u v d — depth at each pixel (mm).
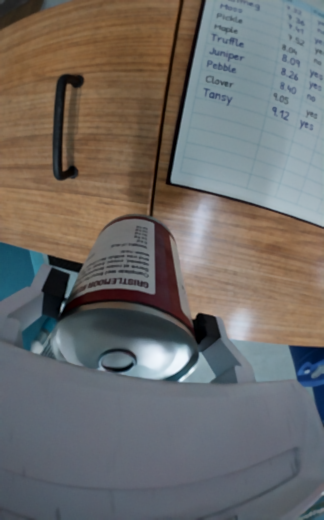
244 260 279
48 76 185
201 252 284
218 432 57
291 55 132
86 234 298
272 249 264
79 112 211
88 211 278
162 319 81
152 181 247
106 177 251
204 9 120
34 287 77
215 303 325
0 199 290
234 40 138
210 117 188
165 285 101
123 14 138
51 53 167
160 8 131
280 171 203
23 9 528
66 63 176
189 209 257
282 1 90
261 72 152
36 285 78
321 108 156
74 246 312
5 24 581
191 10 130
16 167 257
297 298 297
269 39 128
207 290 314
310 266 266
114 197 263
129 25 147
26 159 249
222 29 132
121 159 237
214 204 248
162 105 200
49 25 140
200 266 295
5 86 189
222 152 205
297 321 321
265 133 186
